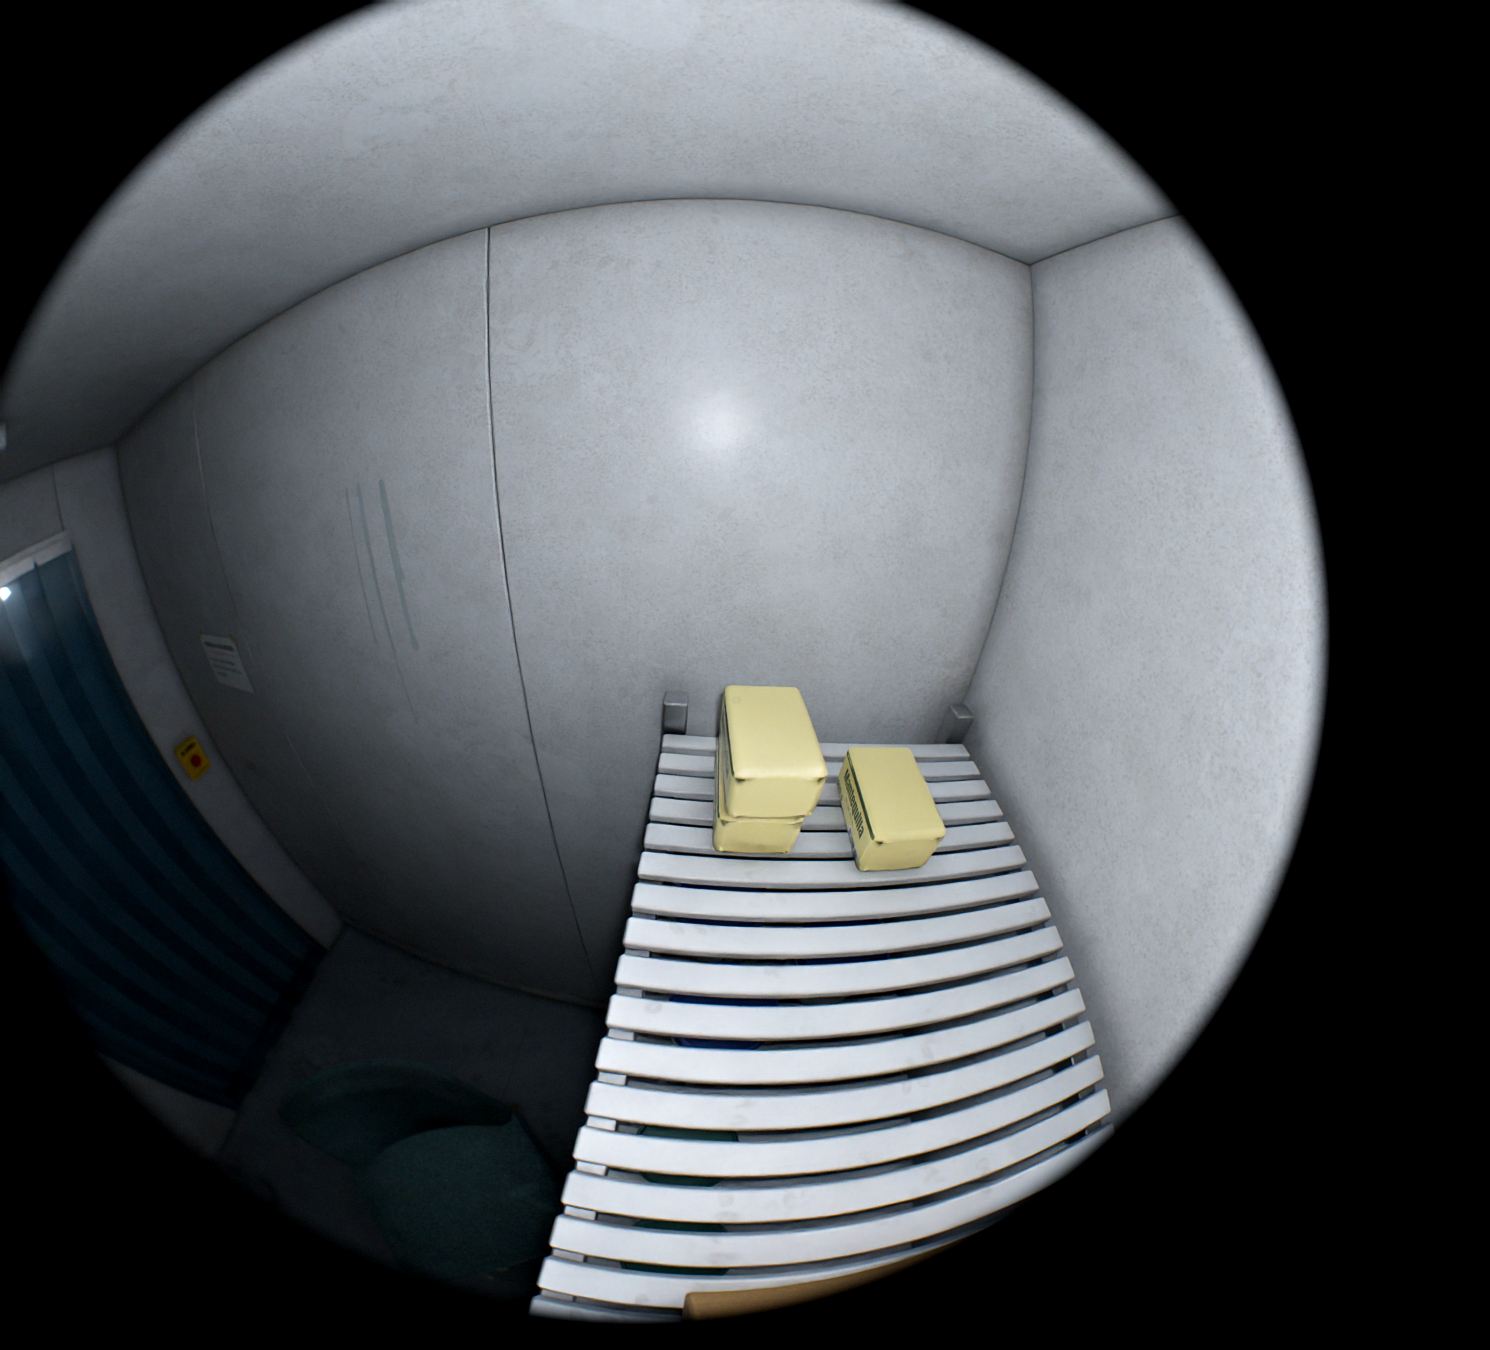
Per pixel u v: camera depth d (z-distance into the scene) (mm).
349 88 68
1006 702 383
